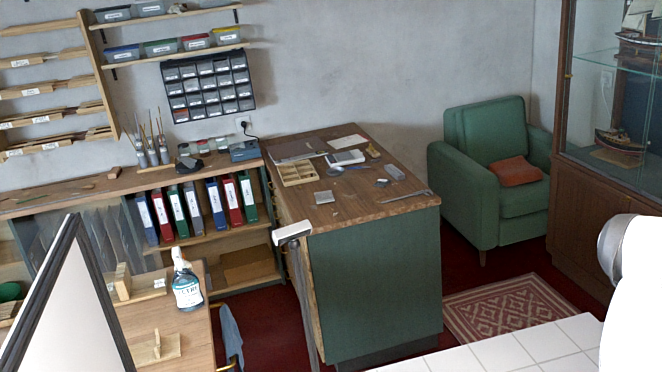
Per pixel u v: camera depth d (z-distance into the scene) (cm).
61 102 280.2
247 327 291.5
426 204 223.2
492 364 147.5
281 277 321.5
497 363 147.7
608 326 75.2
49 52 269.8
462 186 305.3
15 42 264.0
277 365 262.5
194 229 299.3
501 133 329.2
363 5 303.5
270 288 322.2
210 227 309.1
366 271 229.6
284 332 284.2
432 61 328.2
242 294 319.9
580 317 160.4
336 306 232.5
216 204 296.8
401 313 244.1
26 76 271.1
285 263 337.8
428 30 319.8
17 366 72.9
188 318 169.2
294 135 318.5
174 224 317.2
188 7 279.2
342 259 223.9
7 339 76.3
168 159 293.9
